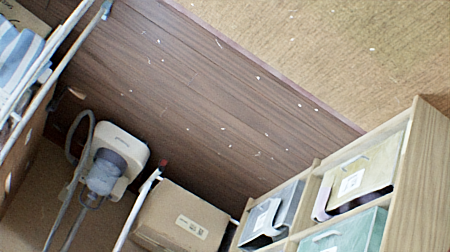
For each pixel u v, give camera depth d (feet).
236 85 5.874
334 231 4.991
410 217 4.539
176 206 7.456
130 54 5.932
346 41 4.938
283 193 6.774
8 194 6.305
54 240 7.413
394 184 4.953
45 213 7.483
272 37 5.142
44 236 7.336
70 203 7.803
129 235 7.619
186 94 6.264
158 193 7.365
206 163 7.465
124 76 6.318
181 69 5.905
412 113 5.109
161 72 6.049
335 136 6.143
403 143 5.244
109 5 5.170
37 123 5.769
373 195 5.508
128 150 7.092
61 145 8.022
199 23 5.230
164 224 7.237
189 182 8.103
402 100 5.370
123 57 6.013
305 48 5.148
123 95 6.665
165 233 7.192
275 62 5.415
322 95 5.633
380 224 4.696
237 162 7.201
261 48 5.303
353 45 4.955
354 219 4.981
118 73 6.302
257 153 6.882
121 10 5.362
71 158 7.298
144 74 6.171
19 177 6.613
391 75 5.133
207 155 7.278
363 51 4.982
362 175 5.447
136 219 7.796
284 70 5.476
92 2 4.941
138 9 5.287
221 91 6.035
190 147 7.234
